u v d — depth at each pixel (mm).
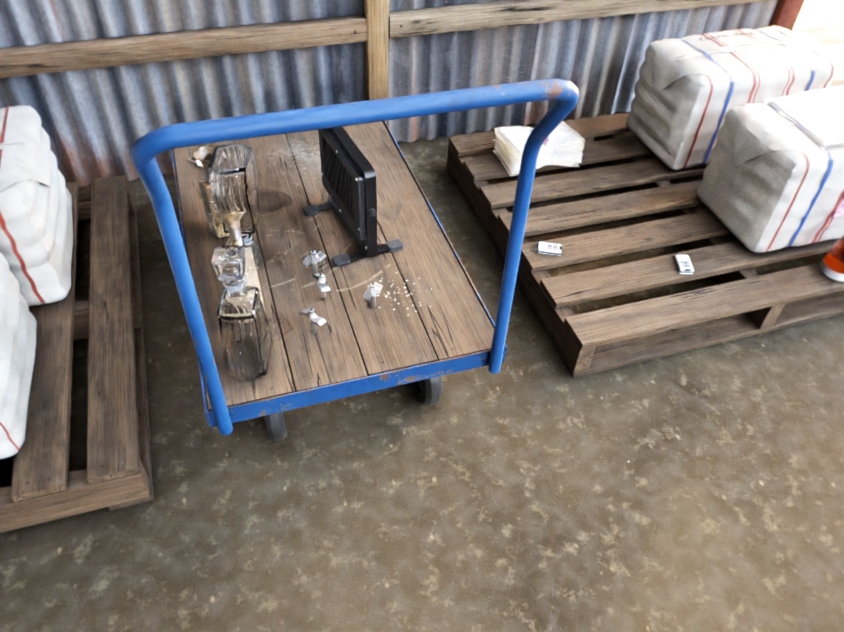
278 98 2305
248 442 1631
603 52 2578
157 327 1878
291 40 2134
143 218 2205
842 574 1458
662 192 2188
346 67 2304
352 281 1593
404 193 1843
